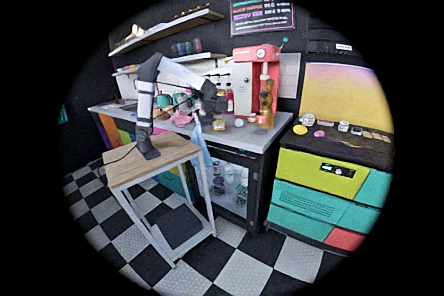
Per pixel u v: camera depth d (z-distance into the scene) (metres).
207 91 0.597
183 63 1.399
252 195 0.865
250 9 0.861
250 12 0.873
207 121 0.720
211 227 1.075
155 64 0.501
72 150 2.018
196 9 0.965
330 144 0.662
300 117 0.970
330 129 0.820
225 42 1.088
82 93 1.946
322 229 0.820
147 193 1.628
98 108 1.906
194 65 1.342
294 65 0.912
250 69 0.811
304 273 0.846
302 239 1.059
